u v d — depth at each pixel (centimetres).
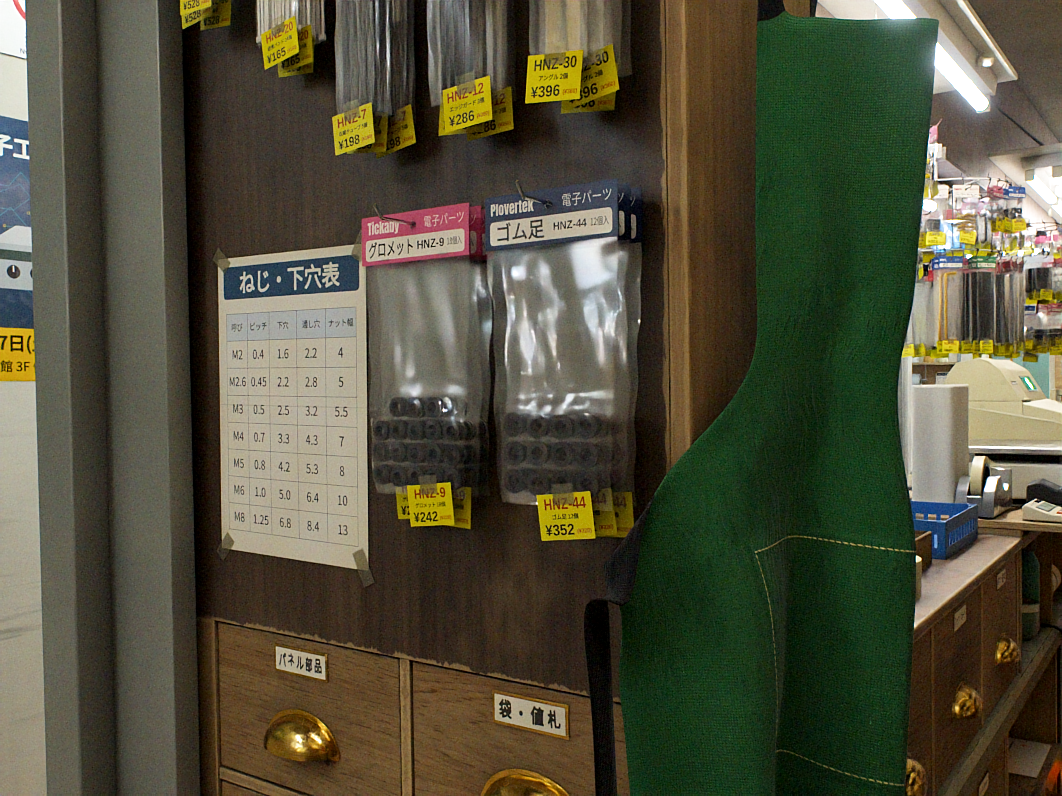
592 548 75.3
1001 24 342.2
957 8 213.4
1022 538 171.1
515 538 79.5
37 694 195.9
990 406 224.1
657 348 71.5
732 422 71.3
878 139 72.8
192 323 103.3
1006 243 503.0
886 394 72.5
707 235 72.6
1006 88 391.2
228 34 98.5
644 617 69.6
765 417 72.2
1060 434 216.0
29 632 194.6
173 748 100.7
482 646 81.8
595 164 74.1
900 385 752.5
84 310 104.1
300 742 92.6
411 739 87.2
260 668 98.9
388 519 87.6
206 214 101.4
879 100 72.7
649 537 69.4
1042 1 321.6
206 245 101.5
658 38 70.8
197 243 102.4
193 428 103.7
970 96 249.7
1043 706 214.3
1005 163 370.5
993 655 152.6
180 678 101.0
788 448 73.7
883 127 72.5
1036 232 430.3
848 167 73.3
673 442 71.0
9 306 191.2
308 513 93.5
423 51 83.7
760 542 71.3
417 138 84.4
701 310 71.8
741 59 77.7
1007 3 322.9
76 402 103.4
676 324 70.6
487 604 81.4
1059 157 353.9
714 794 69.9
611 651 74.6
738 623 69.3
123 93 102.4
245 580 99.4
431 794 86.0
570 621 76.6
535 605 78.5
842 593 73.9
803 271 72.7
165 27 99.4
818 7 208.7
